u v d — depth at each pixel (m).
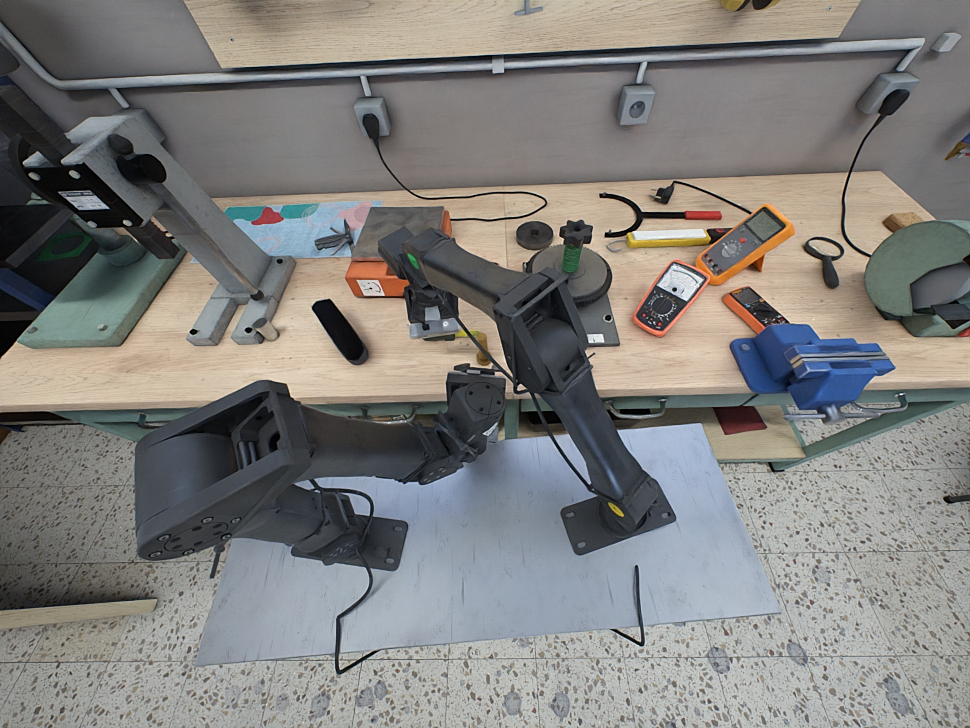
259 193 1.114
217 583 1.300
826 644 1.143
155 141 0.598
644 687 1.103
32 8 0.746
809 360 0.569
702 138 0.987
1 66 0.652
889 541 1.296
